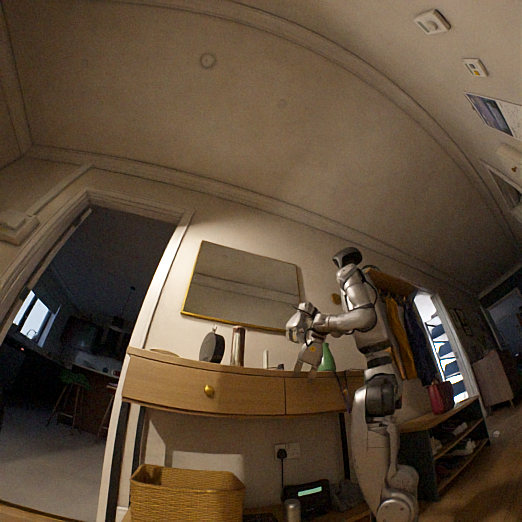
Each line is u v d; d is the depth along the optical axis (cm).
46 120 105.5
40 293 255.2
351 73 114.1
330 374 77.0
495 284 355.0
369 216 227.3
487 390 153.6
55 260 269.7
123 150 154.3
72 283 327.7
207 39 92.7
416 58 55.9
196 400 53.0
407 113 132.9
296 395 65.9
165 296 110.1
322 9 52.9
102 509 32.4
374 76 109.9
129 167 164.7
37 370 193.8
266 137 160.6
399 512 21.5
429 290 260.2
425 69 60.2
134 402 45.9
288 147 168.1
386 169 179.7
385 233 247.3
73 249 252.0
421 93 92.4
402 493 25.4
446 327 236.3
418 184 188.9
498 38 17.9
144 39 82.6
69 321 358.9
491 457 58.3
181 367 57.7
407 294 210.8
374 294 65.4
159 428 67.3
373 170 182.0
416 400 126.7
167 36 85.2
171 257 125.4
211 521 32.6
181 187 181.1
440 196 197.3
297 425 91.2
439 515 35.6
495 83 32.7
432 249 269.4
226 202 192.2
